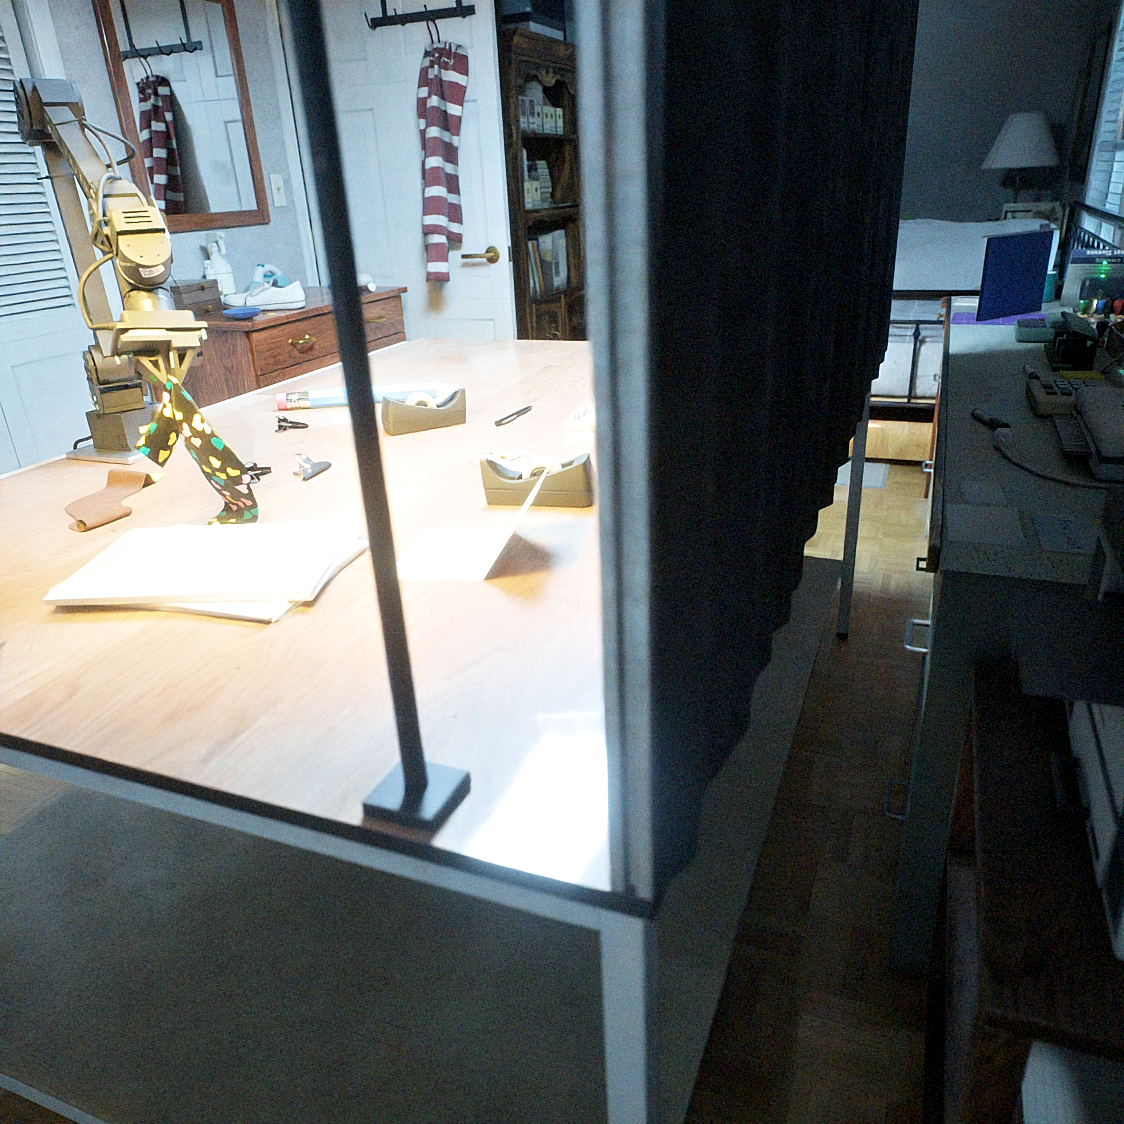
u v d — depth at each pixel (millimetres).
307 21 443
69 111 1288
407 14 3069
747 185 522
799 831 1746
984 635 1156
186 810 718
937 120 6132
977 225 4383
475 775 673
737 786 1529
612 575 465
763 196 543
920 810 1295
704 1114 1231
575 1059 1070
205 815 711
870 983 1415
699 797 598
